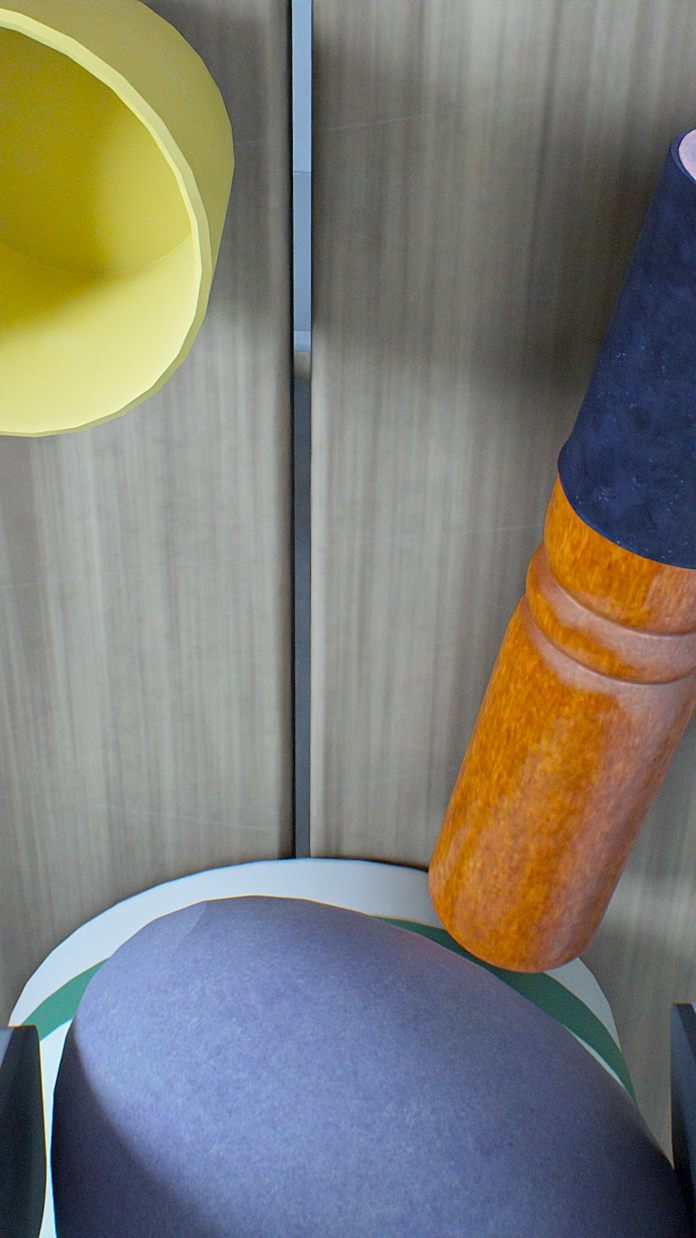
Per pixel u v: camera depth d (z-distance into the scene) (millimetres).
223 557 256
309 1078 156
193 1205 152
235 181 221
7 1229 157
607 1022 303
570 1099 164
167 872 296
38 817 287
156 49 188
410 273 230
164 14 208
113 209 213
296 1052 158
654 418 210
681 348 204
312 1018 160
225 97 214
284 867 290
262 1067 157
